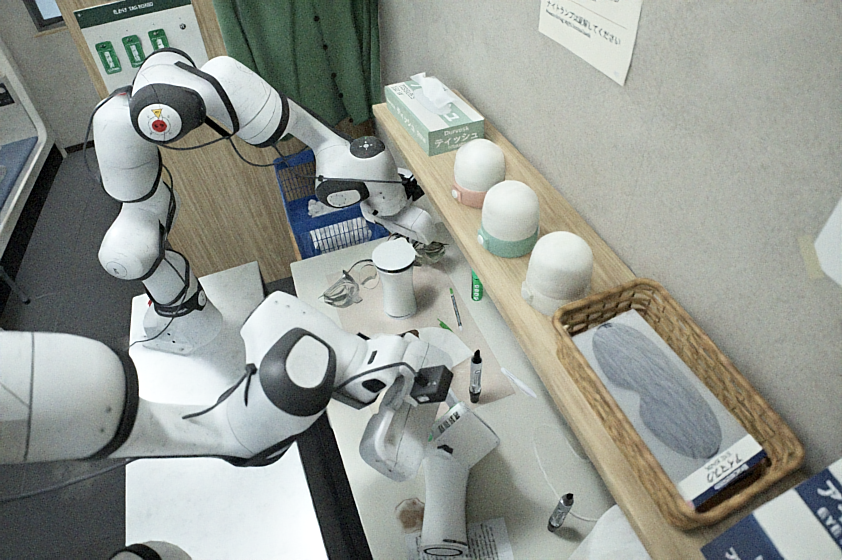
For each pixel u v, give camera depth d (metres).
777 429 0.435
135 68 1.557
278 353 0.519
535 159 0.853
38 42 2.999
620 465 0.473
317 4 1.379
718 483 0.422
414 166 0.868
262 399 0.498
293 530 0.847
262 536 0.838
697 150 0.494
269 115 0.839
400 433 0.620
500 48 0.844
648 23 0.500
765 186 0.423
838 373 0.393
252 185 2.065
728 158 0.456
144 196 0.866
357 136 2.105
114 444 0.384
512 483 0.873
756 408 0.457
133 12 1.440
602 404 0.481
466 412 0.665
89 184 3.220
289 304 0.591
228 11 1.284
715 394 0.508
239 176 2.012
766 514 0.335
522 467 0.895
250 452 0.545
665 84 0.507
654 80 0.521
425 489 0.819
